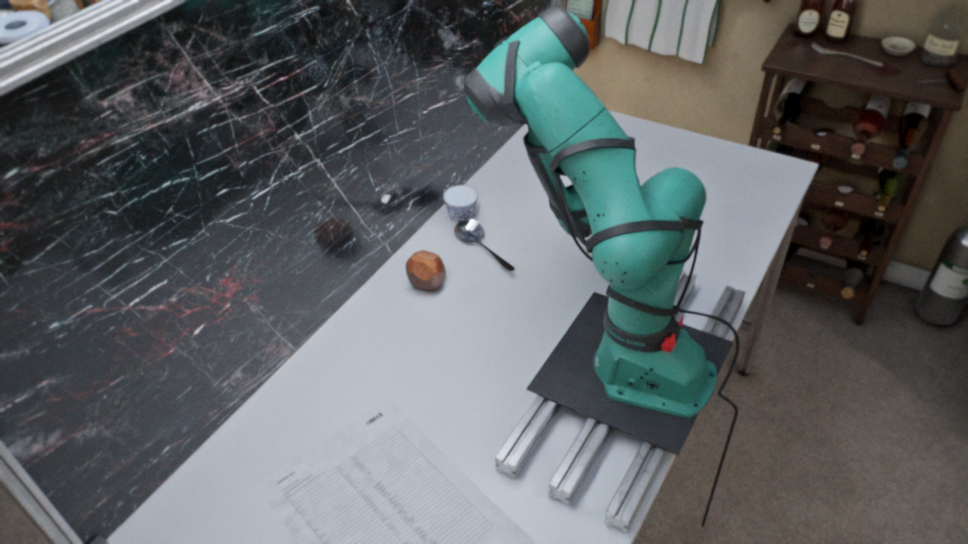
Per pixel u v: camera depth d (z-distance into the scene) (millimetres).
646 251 1132
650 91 2819
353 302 1675
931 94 2081
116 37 1001
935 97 2069
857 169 2528
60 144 984
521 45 1207
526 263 1743
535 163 1449
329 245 1555
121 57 1017
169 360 1276
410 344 1579
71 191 1019
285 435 1428
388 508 1309
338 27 1362
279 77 1278
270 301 1452
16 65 875
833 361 2538
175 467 1377
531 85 1149
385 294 1689
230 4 1141
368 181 1598
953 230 2571
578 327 1531
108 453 1229
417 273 1642
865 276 2820
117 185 1077
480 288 1691
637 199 1148
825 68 2205
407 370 1529
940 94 2079
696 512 2166
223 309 1348
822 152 2333
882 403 2409
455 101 1794
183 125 1141
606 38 2777
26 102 929
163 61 1074
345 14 1366
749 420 2383
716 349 1475
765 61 2249
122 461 1261
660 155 2027
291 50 1281
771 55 2273
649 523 2147
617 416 1371
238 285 1360
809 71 2197
